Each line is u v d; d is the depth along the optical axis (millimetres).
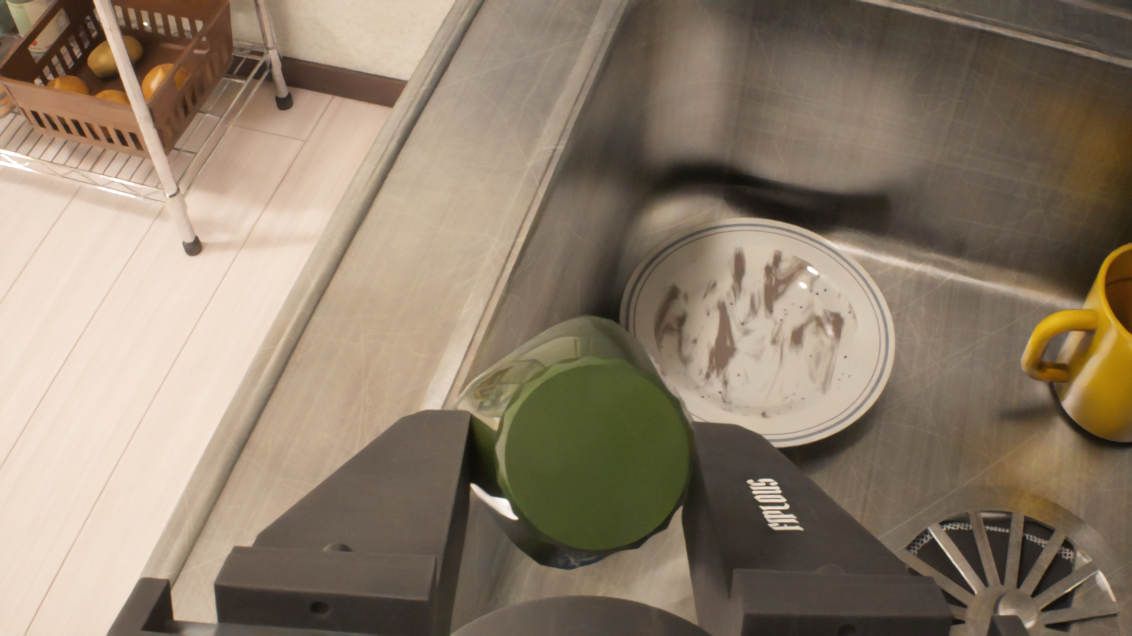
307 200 1636
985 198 662
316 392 446
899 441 637
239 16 1693
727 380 654
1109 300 640
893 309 691
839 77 632
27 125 1738
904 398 654
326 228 495
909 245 705
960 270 700
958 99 616
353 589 177
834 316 676
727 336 672
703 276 694
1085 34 571
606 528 177
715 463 238
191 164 1517
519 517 178
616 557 598
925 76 612
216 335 1499
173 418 1424
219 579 177
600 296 666
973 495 614
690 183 718
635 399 179
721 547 207
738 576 186
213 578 400
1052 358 669
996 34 577
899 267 706
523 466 177
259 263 1569
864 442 637
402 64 1673
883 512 612
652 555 599
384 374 451
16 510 1345
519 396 180
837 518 219
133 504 1353
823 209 708
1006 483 621
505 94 542
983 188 657
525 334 520
